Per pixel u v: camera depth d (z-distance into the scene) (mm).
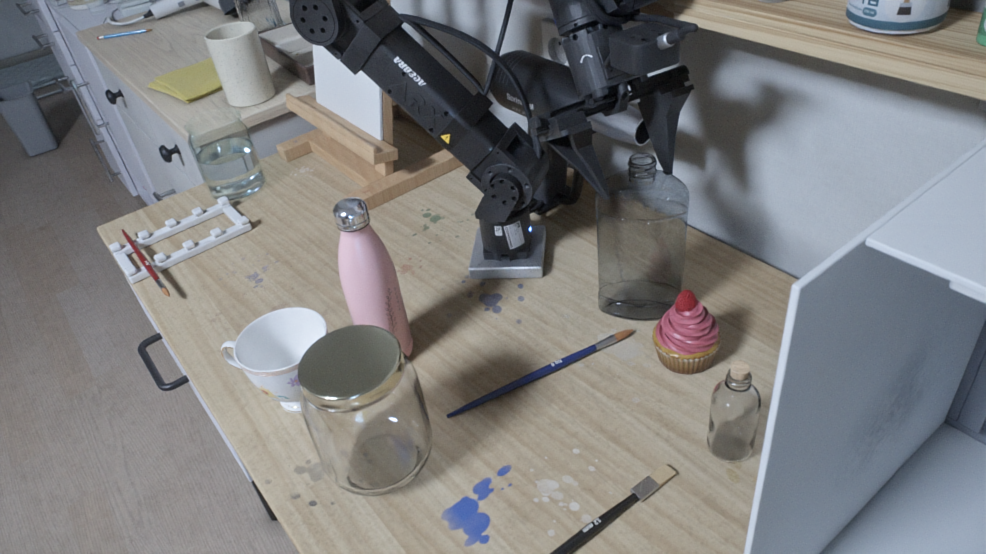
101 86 1859
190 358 811
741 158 829
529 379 718
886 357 429
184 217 1060
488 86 791
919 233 323
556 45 996
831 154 733
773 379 692
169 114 1219
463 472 647
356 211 653
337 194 1063
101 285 2250
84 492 1613
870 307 371
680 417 669
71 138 3178
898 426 525
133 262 980
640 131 796
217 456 1652
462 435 681
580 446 655
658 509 596
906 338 438
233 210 1045
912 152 665
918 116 646
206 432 1714
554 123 644
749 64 762
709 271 830
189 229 1032
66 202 2710
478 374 741
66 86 3711
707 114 839
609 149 1009
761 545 435
